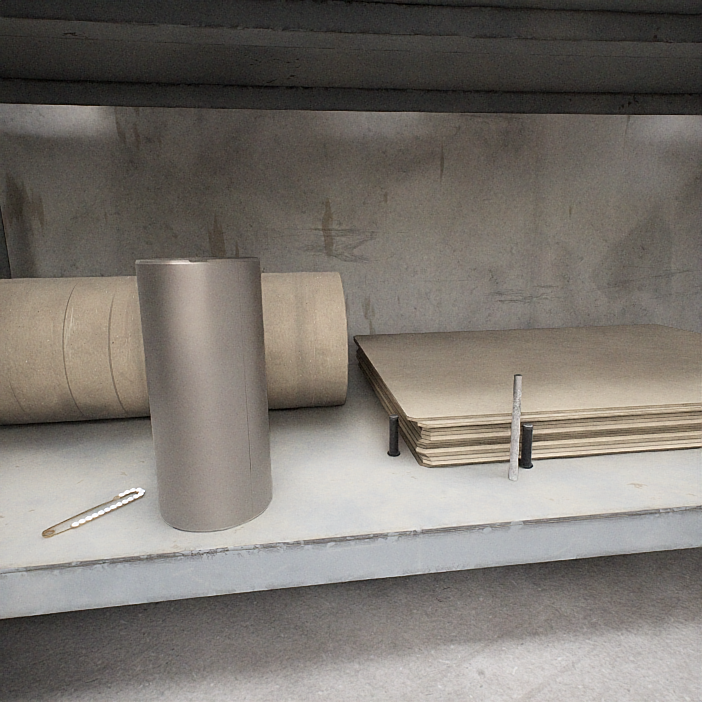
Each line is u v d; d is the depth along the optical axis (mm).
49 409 482
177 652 390
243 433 317
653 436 429
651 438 428
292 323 486
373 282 821
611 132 824
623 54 513
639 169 843
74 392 471
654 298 893
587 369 540
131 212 752
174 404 303
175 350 295
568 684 357
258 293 320
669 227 870
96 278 509
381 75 636
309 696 350
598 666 372
